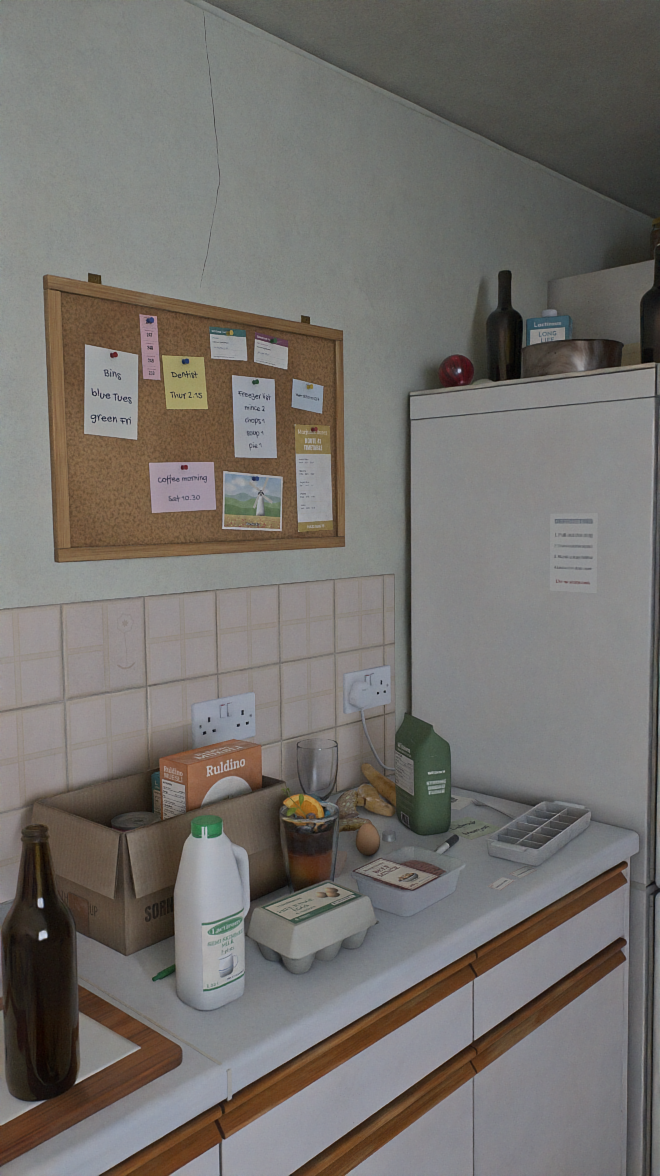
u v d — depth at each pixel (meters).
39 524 1.458
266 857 1.457
